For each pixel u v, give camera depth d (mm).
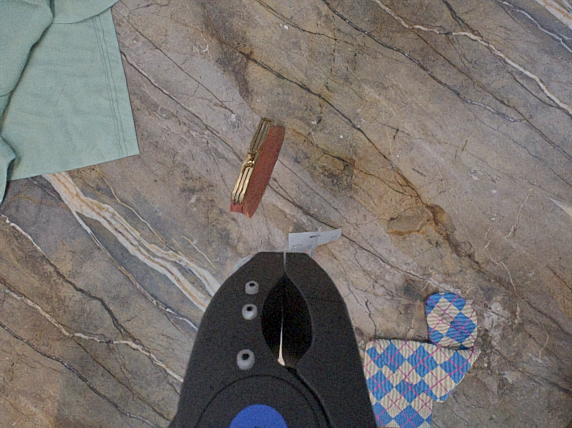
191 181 393
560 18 397
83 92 395
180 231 391
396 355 372
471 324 377
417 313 386
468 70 395
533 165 391
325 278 150
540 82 394
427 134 393
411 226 389
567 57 395
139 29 399
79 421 384
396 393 378
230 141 394
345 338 117
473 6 398
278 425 90
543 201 389
